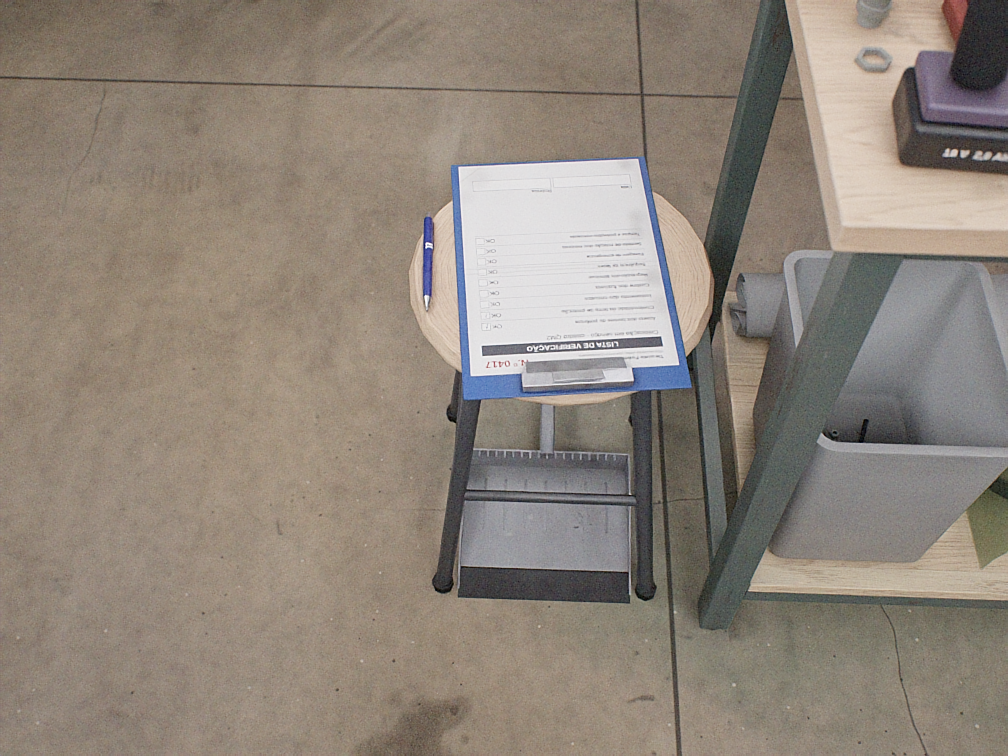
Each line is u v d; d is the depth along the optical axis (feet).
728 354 4.952
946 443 4.149
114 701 4.524
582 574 4.847
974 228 2.394
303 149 6.496
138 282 5.876
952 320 4.156
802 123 6.649
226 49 7.049
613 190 3.904
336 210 6.199
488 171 3.959
